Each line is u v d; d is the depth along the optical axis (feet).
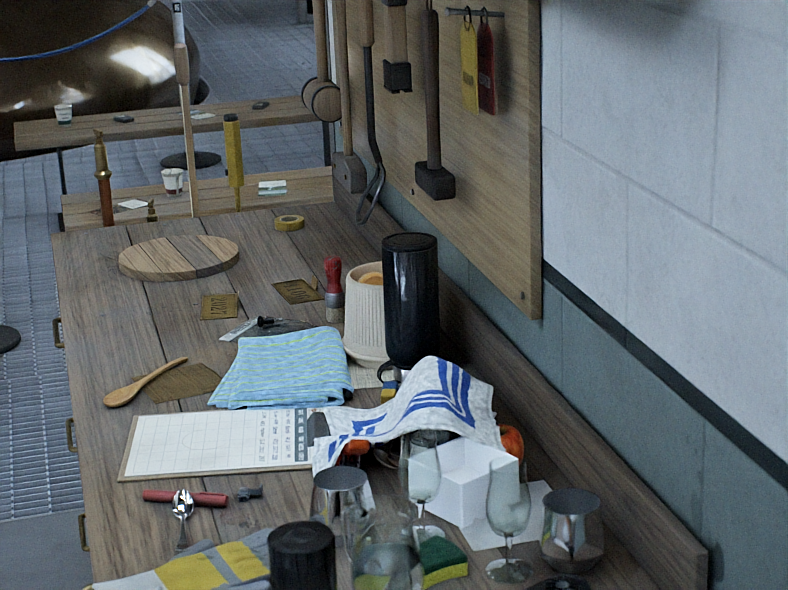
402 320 7.569
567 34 6.219
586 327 6.444
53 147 20.034
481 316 7.802
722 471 5.261
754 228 4.786
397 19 8.079
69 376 8.101
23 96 25.111
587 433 6.364
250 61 33.235
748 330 4.921
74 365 8.254
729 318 5.050
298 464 6.891
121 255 9.956
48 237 20.706
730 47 4.791
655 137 5.465
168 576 5.843
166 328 8.763
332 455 6.676
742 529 5.160
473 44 6.703
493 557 6.025
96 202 16.776
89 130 20.392
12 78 25.103
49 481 13.316
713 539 5.412
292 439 7.154
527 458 6.887
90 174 23.926
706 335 5.248
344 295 8.724
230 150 10.994
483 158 7.389
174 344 8.504
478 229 7.634
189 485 6.768
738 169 4.844
